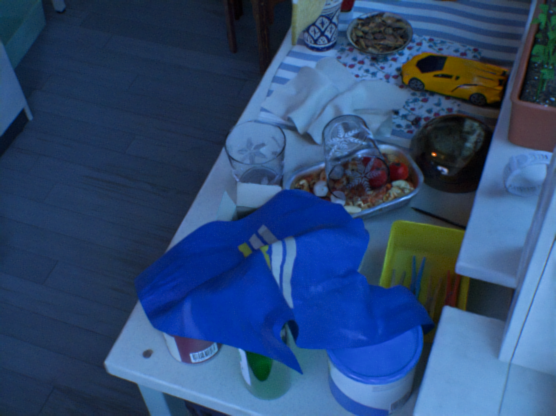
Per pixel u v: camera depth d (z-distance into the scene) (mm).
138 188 2411
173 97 2650
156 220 2329
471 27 1402
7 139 2497
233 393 999
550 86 1041
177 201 2369
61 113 2637
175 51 2795
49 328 2124
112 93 2681
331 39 1370
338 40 1404
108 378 2021
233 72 2707
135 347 1049
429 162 1163
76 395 1997
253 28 2846
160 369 1026
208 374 1017
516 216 990
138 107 2631
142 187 2412
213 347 1013
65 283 2211
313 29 1346
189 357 1009
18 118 2524
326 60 1364
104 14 2952
